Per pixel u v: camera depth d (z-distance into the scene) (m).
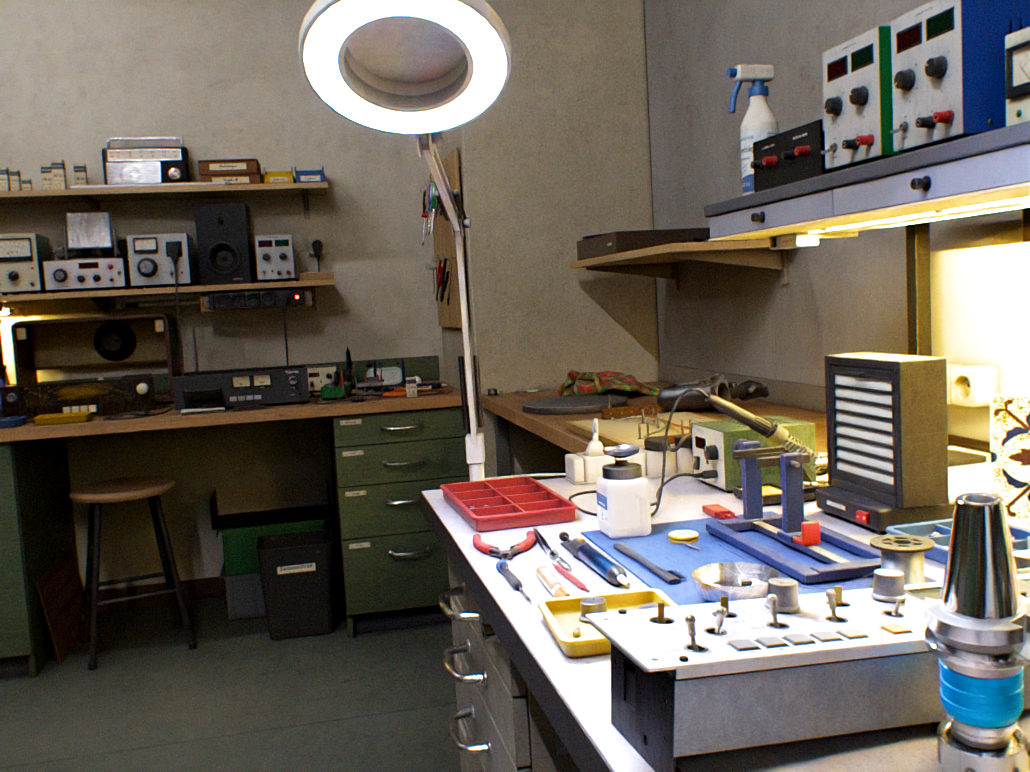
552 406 2.616
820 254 2.334
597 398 2.756
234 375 3.241
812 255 2.370
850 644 0.632
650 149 3.373
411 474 3.319
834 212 1.302
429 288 4.009
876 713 0.639
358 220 3.927
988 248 1.648
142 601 3.841
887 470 1.195
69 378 3.737
